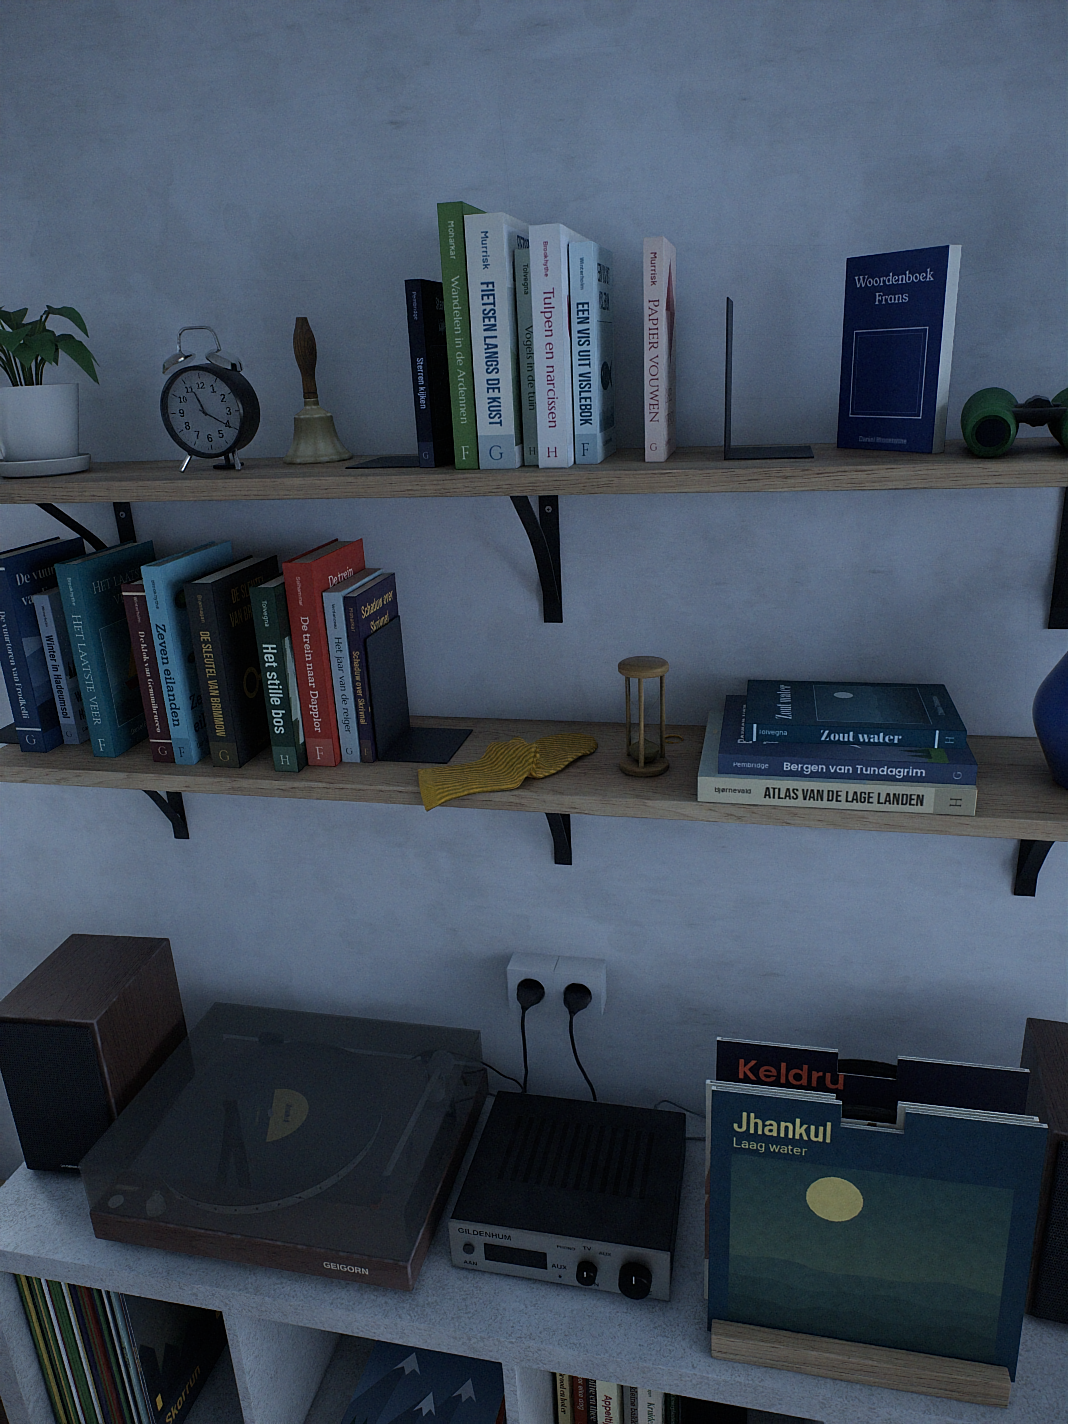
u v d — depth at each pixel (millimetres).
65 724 1282
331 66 1094
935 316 925
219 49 1114
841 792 1004
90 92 1160
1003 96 971
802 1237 1041
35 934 1625
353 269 1162
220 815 1464
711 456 1028
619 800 1058
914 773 992
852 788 1000
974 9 954
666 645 1230
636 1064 1449
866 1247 1027
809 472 907
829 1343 1060
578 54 1039
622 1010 1423
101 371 1273
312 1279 1203
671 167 1055
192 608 1128
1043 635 1129
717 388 1118
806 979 1342
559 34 1036
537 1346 1110
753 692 1147
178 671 1164
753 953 1346
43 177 1206
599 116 1053
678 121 1039
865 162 1015
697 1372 1072
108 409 1288
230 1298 1198
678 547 1186
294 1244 1174
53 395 1127
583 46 1035
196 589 1118
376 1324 1156
